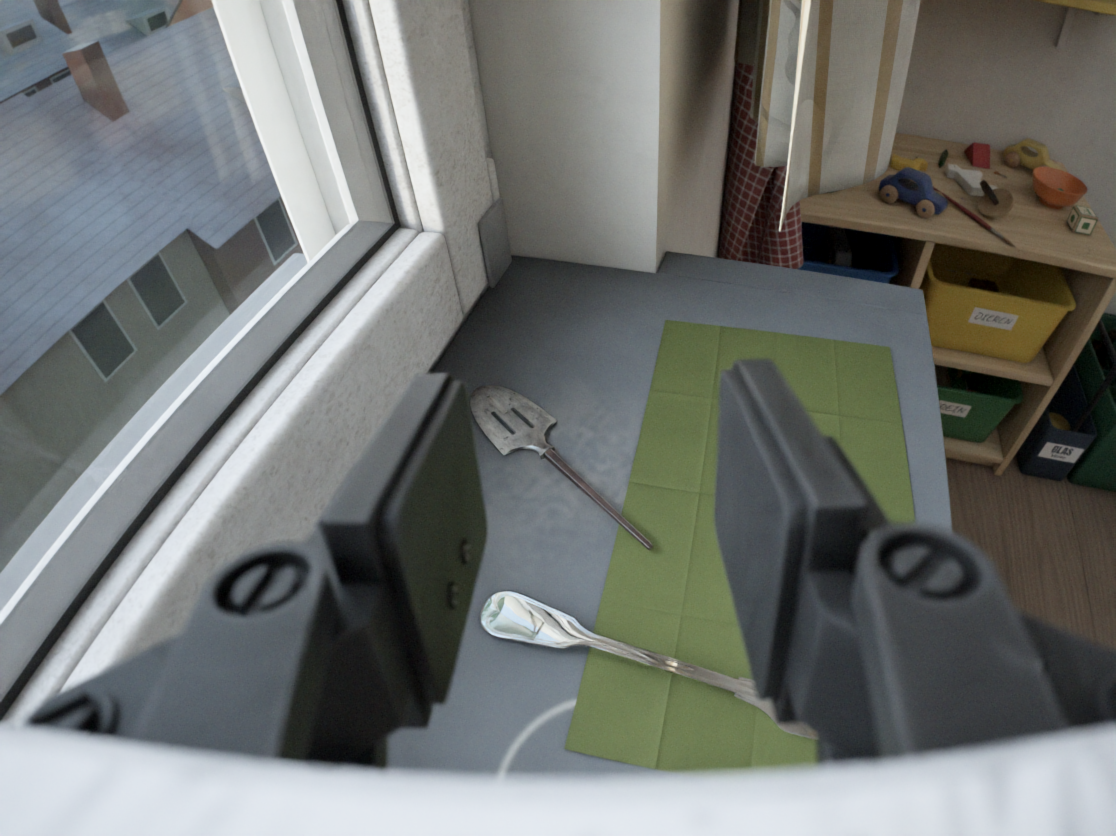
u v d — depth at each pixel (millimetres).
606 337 414
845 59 362
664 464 337
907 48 374
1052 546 1191
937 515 301
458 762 238
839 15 342
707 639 267
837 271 1143
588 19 345
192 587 212
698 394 371
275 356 279
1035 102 1121
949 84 1169
